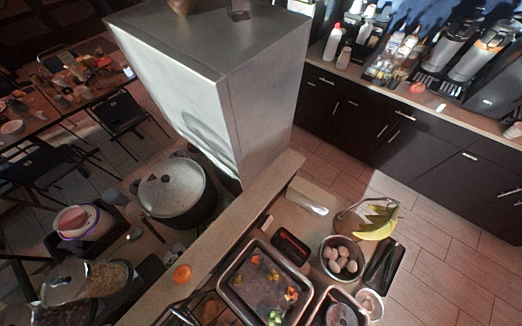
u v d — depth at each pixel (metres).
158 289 0.617
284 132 0.747
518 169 1.231
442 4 1.379
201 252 0.670
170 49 0.385
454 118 1.249
